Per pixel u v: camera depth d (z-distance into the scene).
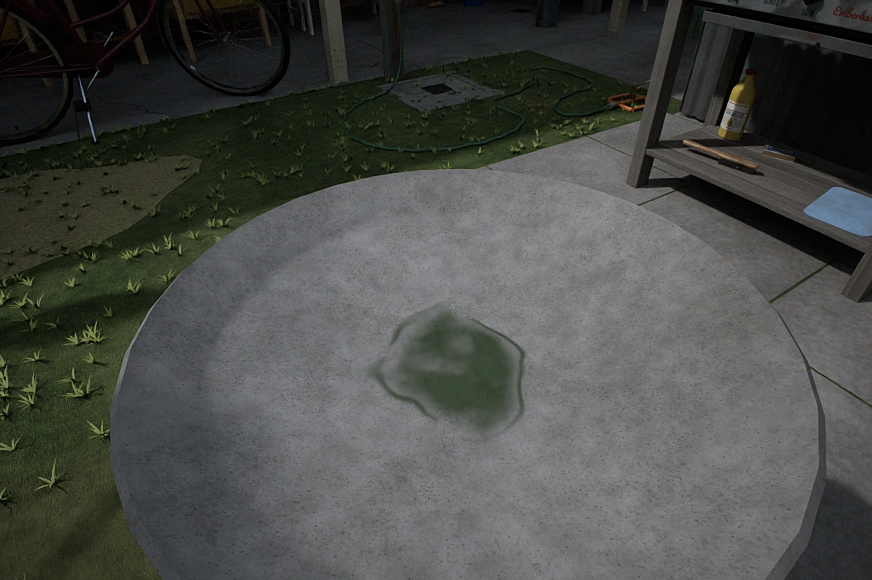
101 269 1.538
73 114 2.657
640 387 0.369
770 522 0.250
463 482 0.323
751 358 0.349
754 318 0.371
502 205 0.533
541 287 0.472
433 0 4.921
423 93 2.783
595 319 0.433
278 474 0.310
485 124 2.416
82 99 2.327
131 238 1.674
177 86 2.991
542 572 0.259
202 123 2.496
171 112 2.632
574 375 0.398
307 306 0.444
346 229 0.511
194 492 0.279
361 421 0.367
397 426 0.363
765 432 0.301
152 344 0.356
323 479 0.314
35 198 1.910
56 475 0.988
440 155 2.145
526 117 2.483
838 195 1.515
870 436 1.029
